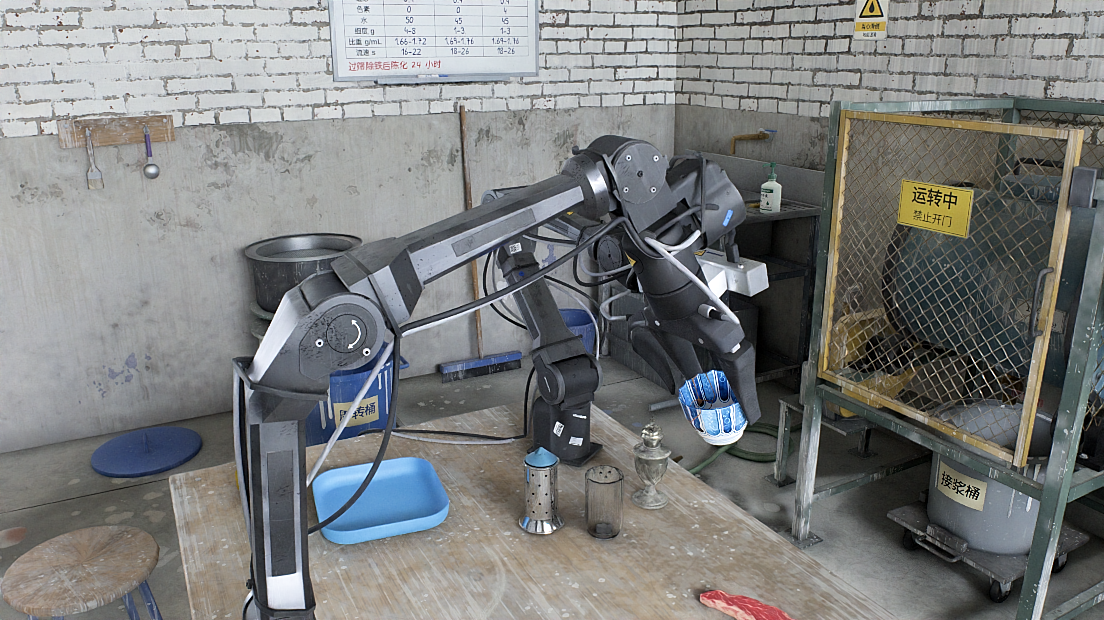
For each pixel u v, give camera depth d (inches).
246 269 132.93
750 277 29.58
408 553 40.58
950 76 108.86
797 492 98.61
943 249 84.35
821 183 130.30
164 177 123.56
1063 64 95.07
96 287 122.95
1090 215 76.06
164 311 128.55
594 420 55.30
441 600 37.03
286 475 24.89
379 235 142.06
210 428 131.15
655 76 159.93
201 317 131.50
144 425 131.52
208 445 125.38
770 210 127.25
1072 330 71.83
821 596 37.01
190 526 42.82
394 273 24.07
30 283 118.49
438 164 143.74
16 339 119.45
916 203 77.68
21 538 100.26
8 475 115.73
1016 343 78.33
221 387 135.91
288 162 131.69
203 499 45.49
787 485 112.90
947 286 83.62
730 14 145.63
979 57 104.64
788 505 107.87
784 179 137.54
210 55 122.26
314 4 127.34
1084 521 100.55
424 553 40.58
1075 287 72.21
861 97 122.77
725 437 32.19
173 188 124.56
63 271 120.21
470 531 42.47
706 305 29.34
